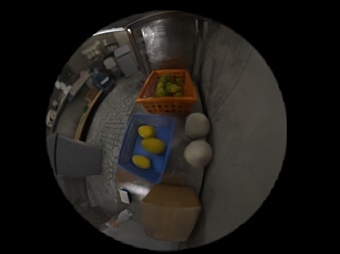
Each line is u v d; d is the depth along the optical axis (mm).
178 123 414
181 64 464
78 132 564
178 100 303
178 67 502
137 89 911
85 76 365
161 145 318
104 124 754
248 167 83
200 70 485
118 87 1100
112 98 965
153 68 534
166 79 443
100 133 710
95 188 410
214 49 149
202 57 347
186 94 490
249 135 105
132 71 1144
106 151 602
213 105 352
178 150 358
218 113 300
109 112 825
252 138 92
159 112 445
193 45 245
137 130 408
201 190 321
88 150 398
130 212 207
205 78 414
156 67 523
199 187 268
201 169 305
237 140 158
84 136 773
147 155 363
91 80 714
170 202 144
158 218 99
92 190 385
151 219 96
